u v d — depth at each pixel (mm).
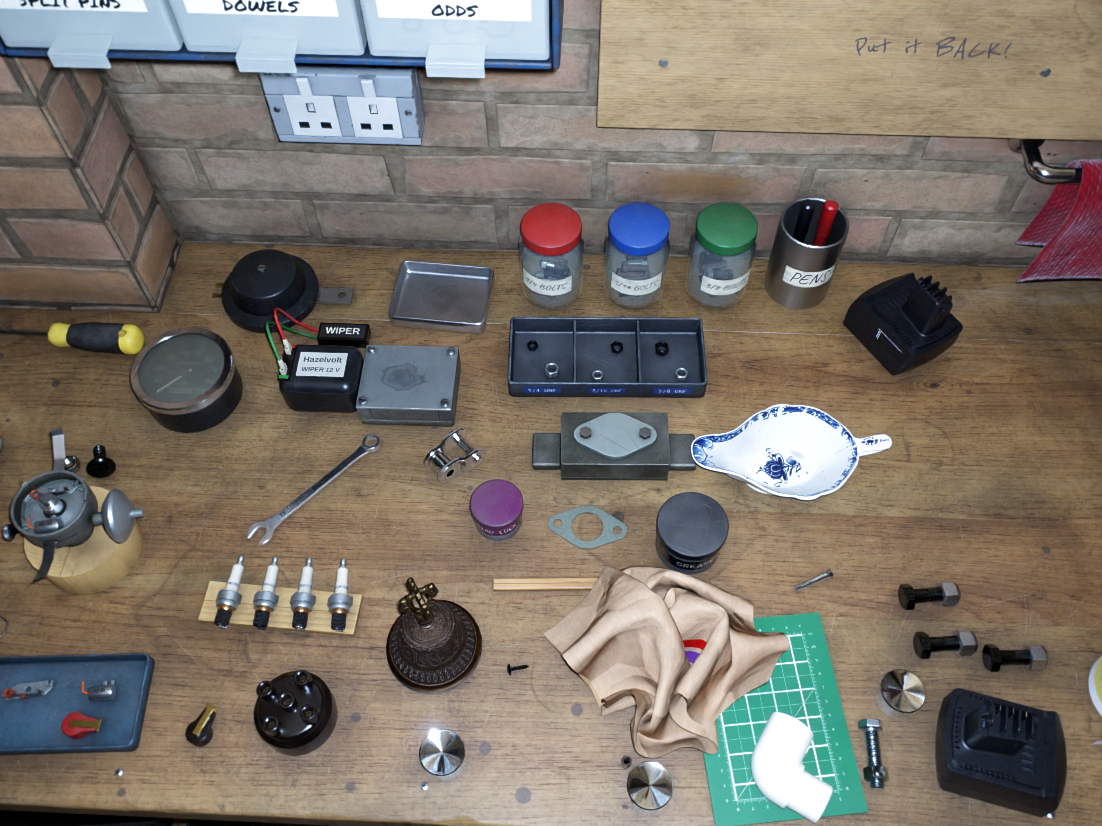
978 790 841
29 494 916
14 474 1040
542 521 1008
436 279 1173
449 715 904
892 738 891
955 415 1073
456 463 1019
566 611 957
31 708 907
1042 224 1083
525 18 733
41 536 890
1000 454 1047
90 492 923
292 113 988
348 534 1001
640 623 871
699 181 1097
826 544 993
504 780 874
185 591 969
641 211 1088
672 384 1063
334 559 987
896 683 897
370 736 895
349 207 1157
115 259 1083
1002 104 950
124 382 1101
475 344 1126
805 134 1035
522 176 1103
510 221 1164
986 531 999
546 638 942
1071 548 989
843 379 1098
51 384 1100
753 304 1155
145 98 1033
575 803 863
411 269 1177
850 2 865
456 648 900
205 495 1025
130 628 950
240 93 1024
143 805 864
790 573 976
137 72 1005
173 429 1059
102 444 1058
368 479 1034
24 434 1066
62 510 920
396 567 982
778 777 833
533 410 1079
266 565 984
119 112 1059
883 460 1043
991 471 1036
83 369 1110
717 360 1113
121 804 866
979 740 814
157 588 971
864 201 1112
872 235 1157
